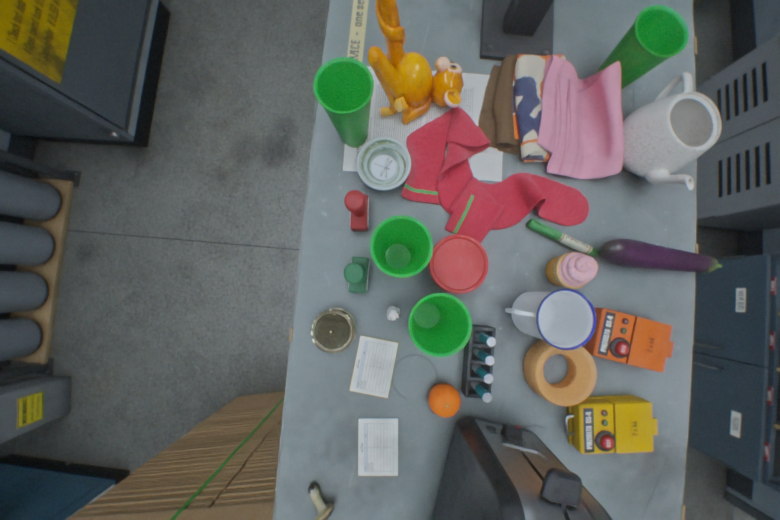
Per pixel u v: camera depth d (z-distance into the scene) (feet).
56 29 2.789
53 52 2.794
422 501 1.236
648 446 1.154
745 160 3.236
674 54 0.984
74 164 4.192
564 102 1.215
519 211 1.282
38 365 3.905
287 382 1.267
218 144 4.208
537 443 1.085
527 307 1.124
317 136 1.319
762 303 2.670
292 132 4.218
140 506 1.892
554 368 1.266
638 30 1.083
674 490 1.239
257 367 4.043
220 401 4.018
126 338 4.061
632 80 1.145
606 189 1.308
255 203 4.163
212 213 4.155
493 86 1.323
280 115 4.232
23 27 2.523
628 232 1.298
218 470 2.235
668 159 1.108
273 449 2.477
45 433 3.988
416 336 0.998
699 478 3.968
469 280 1.110
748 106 3.226
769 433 2.544
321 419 1.254
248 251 4.127
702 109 1.100
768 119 3.024
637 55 1.029
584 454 1.247
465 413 1.256
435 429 1.252
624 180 1.311
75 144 4.208
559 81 1.204
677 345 1.272
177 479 2.173
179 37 4.297
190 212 4.155
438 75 1.162
